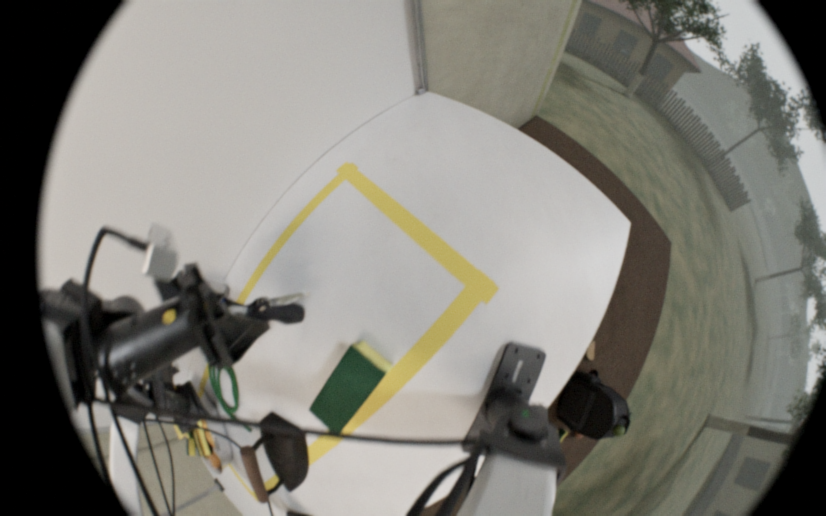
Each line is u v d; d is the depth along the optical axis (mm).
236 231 259
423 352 235
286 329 242
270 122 200
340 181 327
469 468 61
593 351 873
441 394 216
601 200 305
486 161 330
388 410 208
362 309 254
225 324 102
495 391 206
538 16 400
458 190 309
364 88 304
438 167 326
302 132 272
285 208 317
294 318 221
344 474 158
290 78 169
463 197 305
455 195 306
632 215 1204
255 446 99
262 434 138
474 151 339
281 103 192
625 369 815
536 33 516
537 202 301
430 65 430
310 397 207
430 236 285
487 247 278
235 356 106
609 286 251
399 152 343
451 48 408
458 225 290
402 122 377
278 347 231
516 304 252
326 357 231
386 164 334
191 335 61
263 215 309
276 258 282
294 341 236
